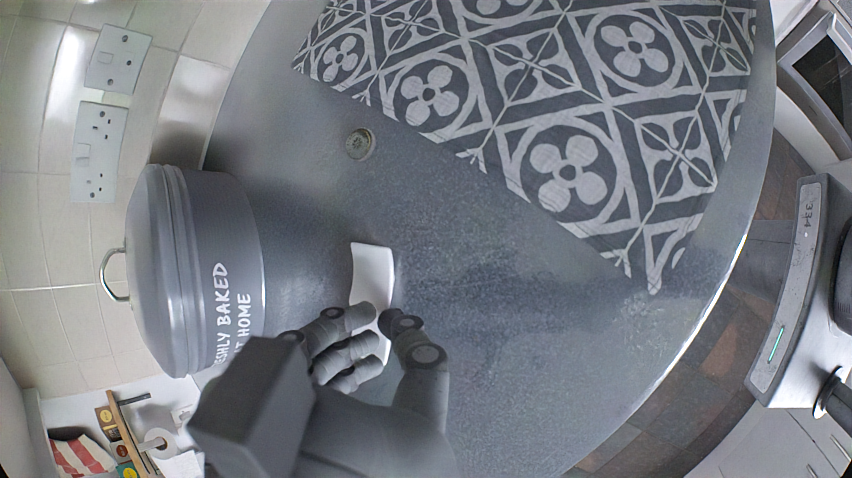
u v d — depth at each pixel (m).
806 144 0.331
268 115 0.279
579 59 0.144
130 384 0.333
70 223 0.179
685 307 0.117
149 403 0.390
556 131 0.154
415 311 0.197
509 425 0.164
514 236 0.167
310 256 0.243
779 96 0.337
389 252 0.194
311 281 0.243
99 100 0.169
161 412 0.432
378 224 0.210
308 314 0.246
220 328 0.227
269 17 0.302
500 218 0.171
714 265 0.109
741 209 0.098
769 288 0.223
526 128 0.162
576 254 0.151
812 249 0.100
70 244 0.184
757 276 0.262
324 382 0.140
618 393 0.133
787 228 0.194
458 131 0.181
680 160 0.119
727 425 0.515
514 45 0.163
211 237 0.227
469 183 0.180
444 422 0.098
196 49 0.266
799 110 0.273
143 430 0.368
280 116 0.268
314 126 0.242
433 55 0.189
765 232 0.257
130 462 0.192
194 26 0.241
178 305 0.181
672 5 0.106
